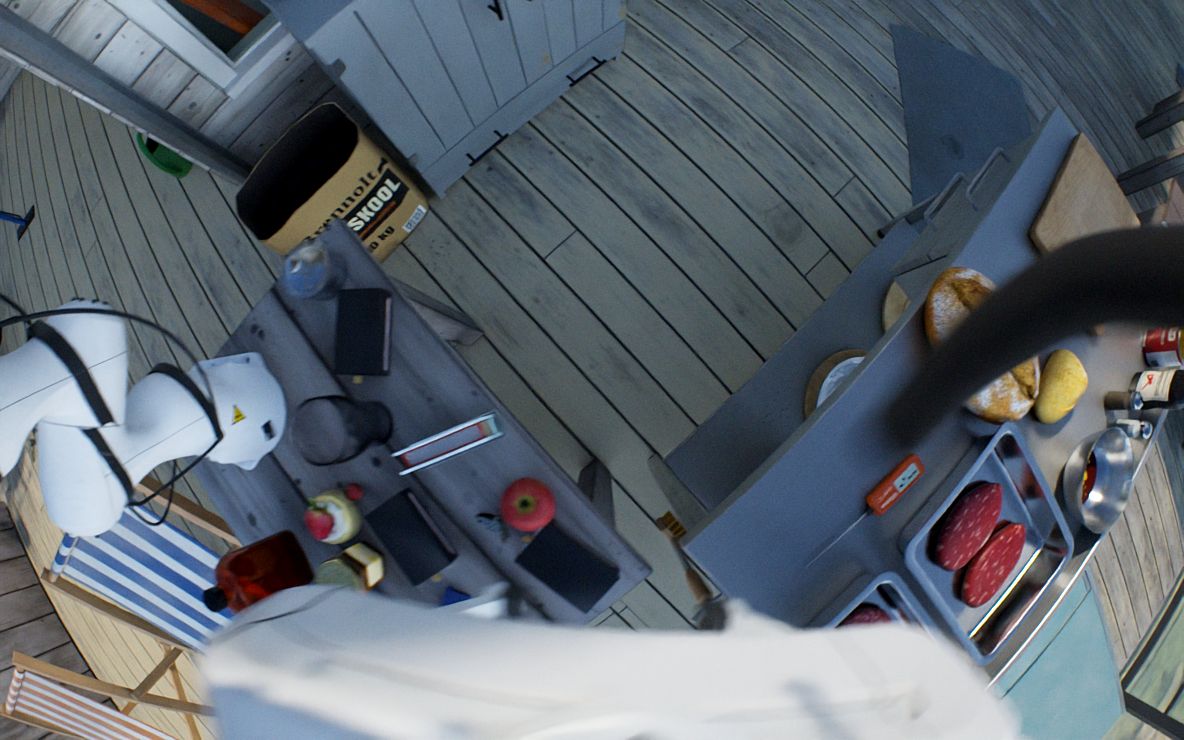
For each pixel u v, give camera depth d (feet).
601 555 2.166
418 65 3.113
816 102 5.013
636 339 4.990
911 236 4.241
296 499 2.250
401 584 2.207
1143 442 1.771
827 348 4.241
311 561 2.231
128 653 5.154
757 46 5.081
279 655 0.289
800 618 2.004
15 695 1.926
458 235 5.134
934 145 4.904
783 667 0.354
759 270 4.961
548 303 5.050
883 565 1.994
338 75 2.637
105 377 1.181
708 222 5.011
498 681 0.327
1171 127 4.605
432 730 0.221
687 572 2.512
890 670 0.325
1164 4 4.640
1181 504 4.319
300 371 2.282
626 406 4.963
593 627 4.874
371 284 2.279
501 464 2.208
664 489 3.418
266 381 2.219
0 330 5.362
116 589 2.602
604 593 2.027
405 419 2.239
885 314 4.176
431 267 5.132
